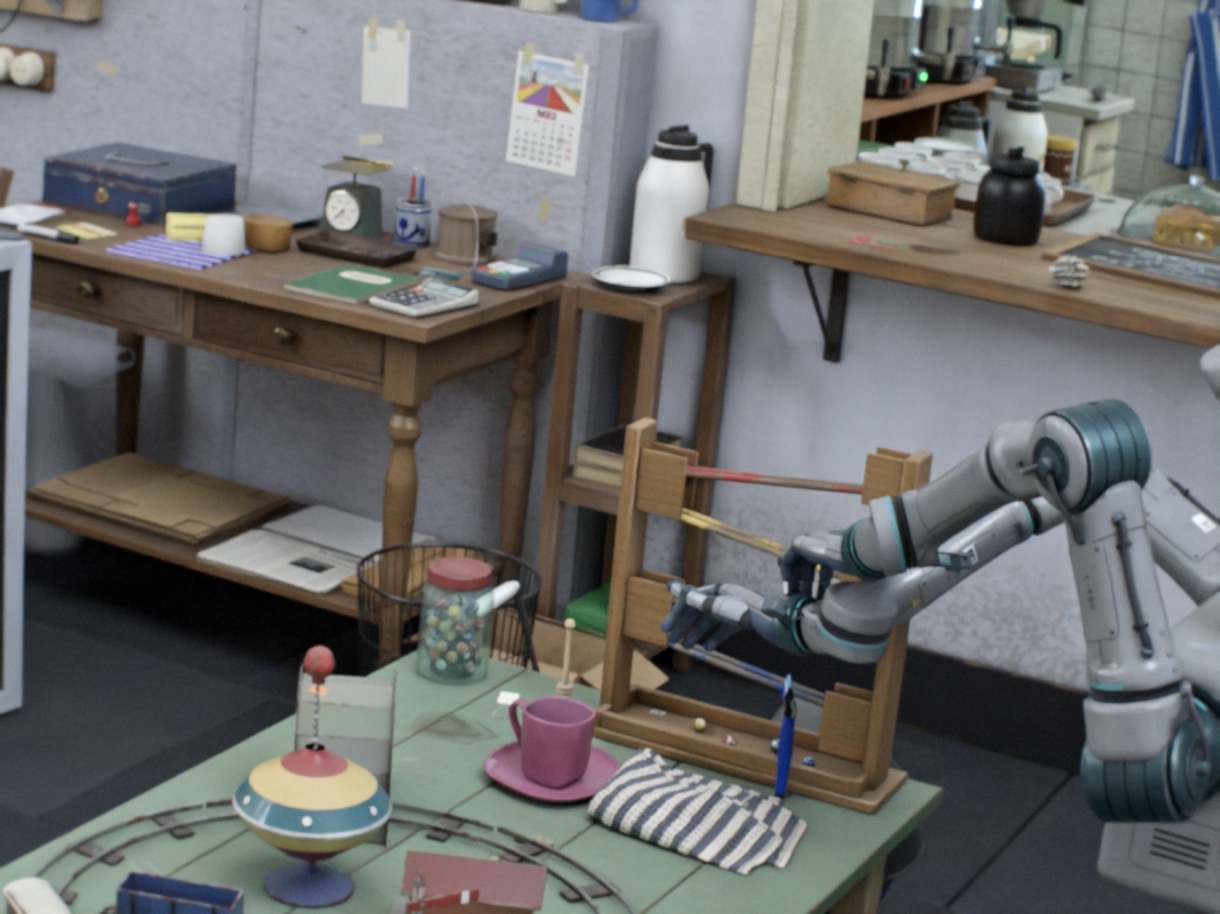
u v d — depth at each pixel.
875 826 2.761
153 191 4.655
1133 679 2.165
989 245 4.410
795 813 2.776
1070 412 2.182
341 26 4.755
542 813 2.717
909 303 4.462
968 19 6.232
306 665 2.411
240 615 4.868
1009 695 4.527
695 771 2.862
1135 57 8.074
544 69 4.567
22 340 4.093
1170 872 2.310
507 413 4.773
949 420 4.476
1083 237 4.512
